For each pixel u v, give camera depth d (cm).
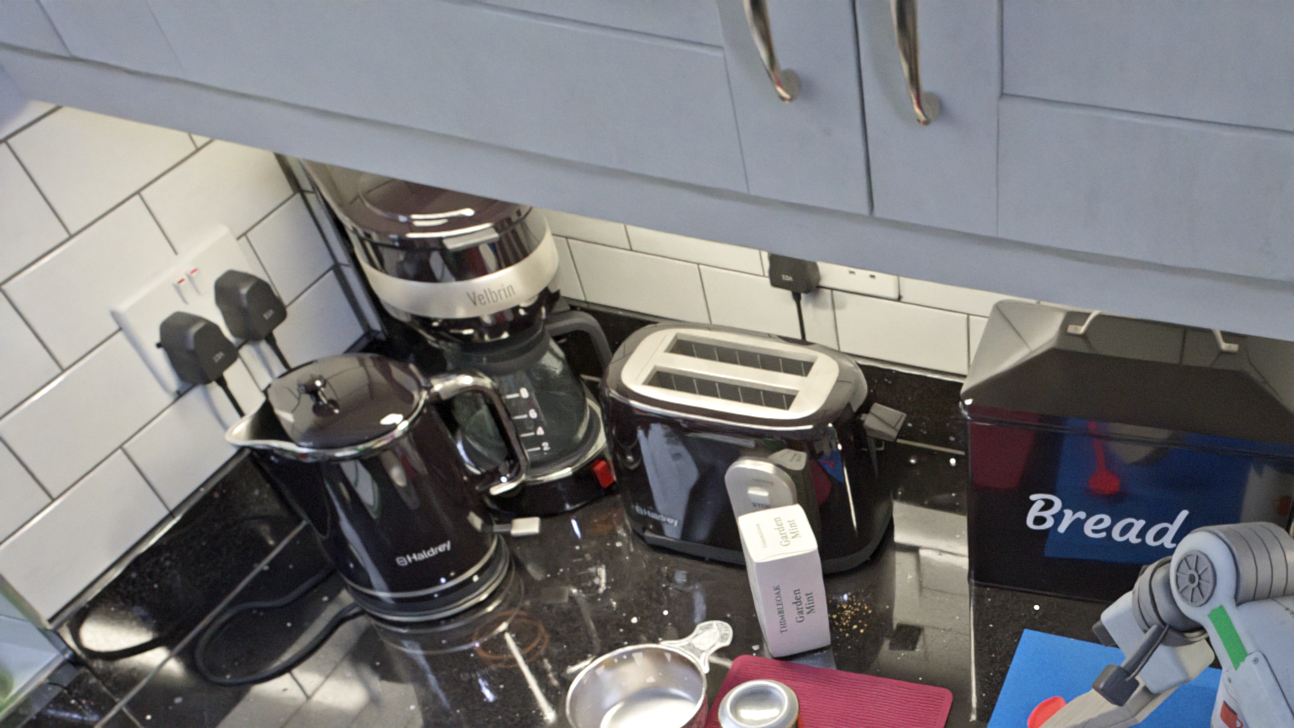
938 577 132.2
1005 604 129.8
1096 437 113.2
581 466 134.8
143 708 119.9
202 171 118.1
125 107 100.4
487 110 88.4
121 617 118.1
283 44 89.4
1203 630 94.9
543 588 130.4
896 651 125.5
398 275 114.6
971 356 135.6
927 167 82.1
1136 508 118.9
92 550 115.2
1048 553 125.9
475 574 126.5
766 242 92.4
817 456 120.0
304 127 96.8
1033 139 78.7
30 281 105.8
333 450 110.8
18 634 115.1
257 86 92.6
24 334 106.1
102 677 117.7
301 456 111.4
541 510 135.9
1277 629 84.2
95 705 117.7
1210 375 111.2
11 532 108.4
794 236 91.4
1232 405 110.6
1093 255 85.9
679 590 130.5
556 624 127.3
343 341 137.4
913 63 73.8
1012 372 113.0
